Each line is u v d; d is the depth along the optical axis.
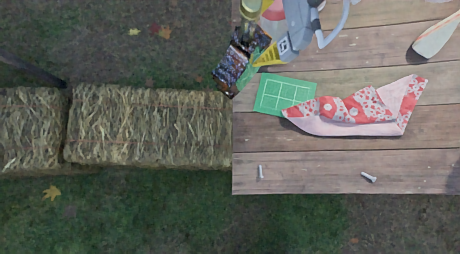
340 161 0.712
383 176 0.703
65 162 1.333
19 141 1.270
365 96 0.731
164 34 1.732
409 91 0.739
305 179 0.705
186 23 1.744
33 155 1.257
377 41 0.769
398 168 0.706
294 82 0.751
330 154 0.715
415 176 0.701
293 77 0.756
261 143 0.725
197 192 1.545
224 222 1.520
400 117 0.727
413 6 0.782
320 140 0.723
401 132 0.702
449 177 0.700
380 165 0.708
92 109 1.301
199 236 1.500
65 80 1.687
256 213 1.517
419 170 0.704
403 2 0.785
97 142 1.270
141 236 1.511
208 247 1.501
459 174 0.701
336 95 0.744
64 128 1.338
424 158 0.709
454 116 0.727
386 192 0.695
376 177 0.702
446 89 0.739
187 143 1.263
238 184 0.706
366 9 0.785
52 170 1.335
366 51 0.765
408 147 0.715
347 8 0.333
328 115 0.708
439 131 0.721
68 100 1.388
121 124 1.275
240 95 0.750
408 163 0.707
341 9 0.787
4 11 1.756
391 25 0.776
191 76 1.683
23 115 1.289
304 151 0.729
